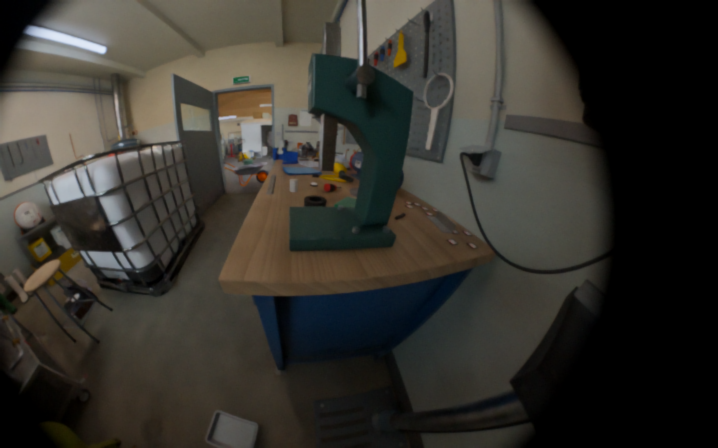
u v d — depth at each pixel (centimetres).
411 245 29.1
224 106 1091.6
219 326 90.1
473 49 16.2
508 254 20.0
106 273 86.5
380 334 54.6
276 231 34.4
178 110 150.3
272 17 113.5
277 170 95.3
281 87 227.1
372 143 22.8
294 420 44.6
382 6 41.1
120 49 90.1
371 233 28.2
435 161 46.5
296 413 47.7
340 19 96.3
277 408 49.9
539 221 12.1
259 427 40.8
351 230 29.2
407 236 32.1
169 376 54.4
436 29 22.9
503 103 15.6
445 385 26.9
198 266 139.6
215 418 40.2
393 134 21.8
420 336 47.8
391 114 20.1
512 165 17.9
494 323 19.8
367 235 27.7
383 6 40.5
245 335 86.6
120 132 192.3
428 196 52.3
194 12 86.3
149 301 96.5
